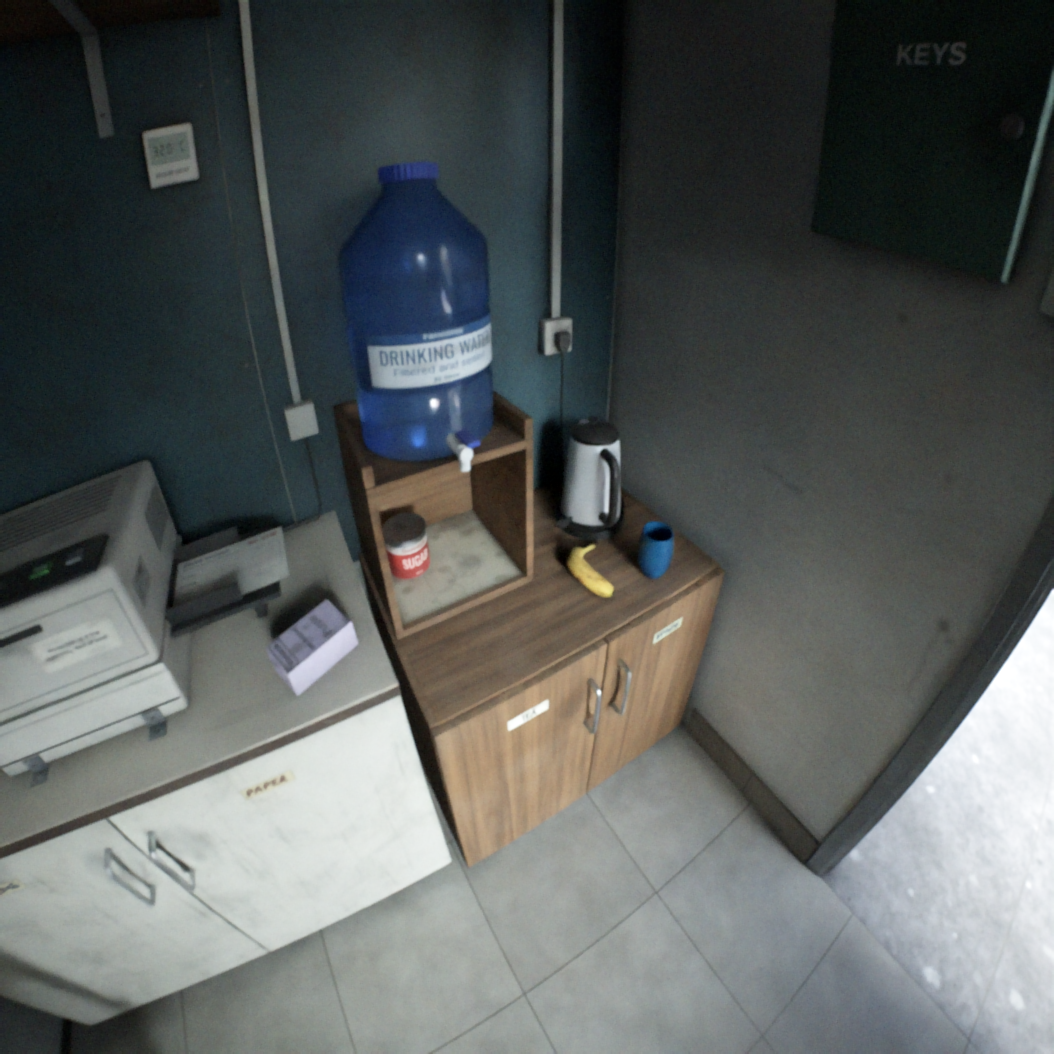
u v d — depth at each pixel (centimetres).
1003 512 51.5
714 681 122.1
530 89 81.6
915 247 47.9
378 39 63.5
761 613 102.0
